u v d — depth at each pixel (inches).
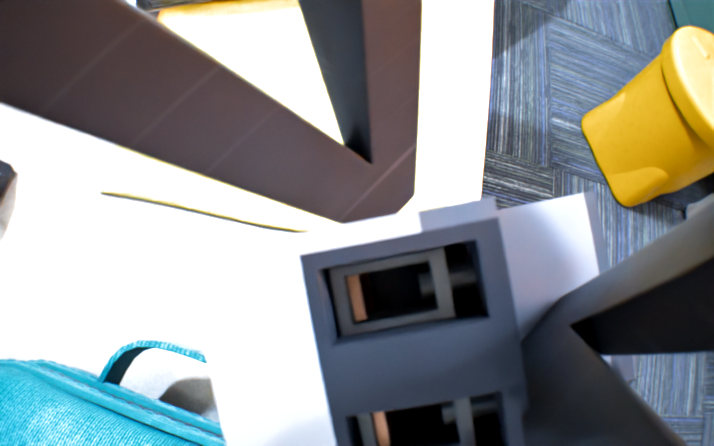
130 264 6.22
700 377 37.32
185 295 6.21
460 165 7.55
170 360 5.88
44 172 6.44
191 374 5.86
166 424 3.93
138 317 5.99
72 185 6.45
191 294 6.23
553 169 42.28
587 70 47.85
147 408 4.33
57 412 3.39
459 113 7.90
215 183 6.73
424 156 7.39
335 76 2.00
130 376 5.70
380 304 2.08
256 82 7.46
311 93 7.53
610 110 39.70
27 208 6.20
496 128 42.77
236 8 7.96
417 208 7.07
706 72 29.87
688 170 33.98
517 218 2.50
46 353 5.56
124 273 6.16
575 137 44.10
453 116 7.72
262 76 7.52
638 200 40.35
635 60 50.34
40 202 6.27
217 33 7.69
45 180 6.40
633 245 40.98
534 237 2.47
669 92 31.30
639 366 36.85
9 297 5.70
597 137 42.14
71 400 3.64
